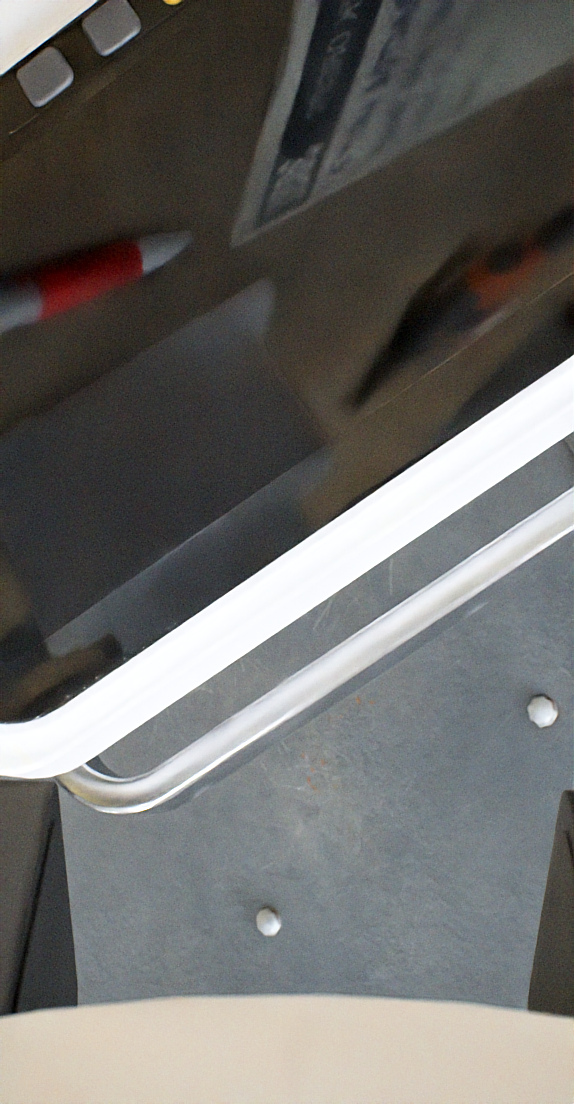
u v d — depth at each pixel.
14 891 0.073
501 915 0.304
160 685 0.207
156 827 0.358
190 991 0.346
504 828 0.306
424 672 0.322
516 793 0.305
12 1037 0.050
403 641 0.224
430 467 0.199
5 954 0.069
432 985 0.310
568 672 0.302
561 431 0.205
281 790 0.339
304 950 0.330
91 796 0.234
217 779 0.236
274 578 0.203
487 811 0.309
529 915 0.300
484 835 0.308
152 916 0.355
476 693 0.314
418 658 0.323
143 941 0.356
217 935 0.344
